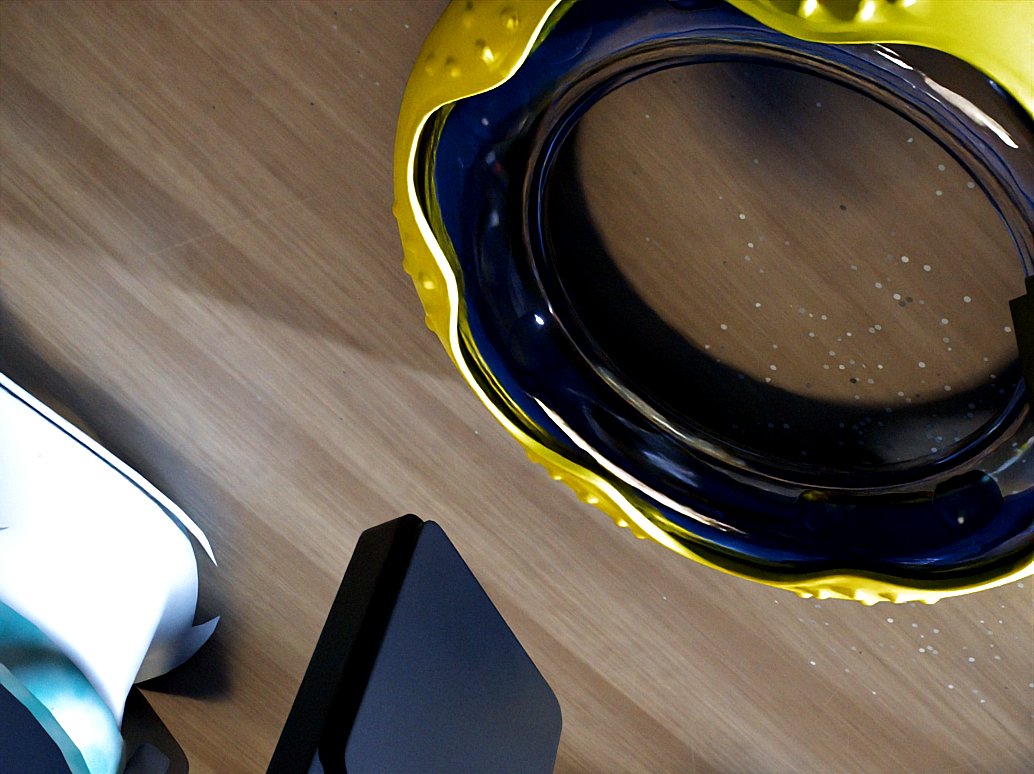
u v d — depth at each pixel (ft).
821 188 0.667
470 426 0.881
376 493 0.966
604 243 0.744
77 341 1.004
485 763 0.510
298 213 0.826
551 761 0.551
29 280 0.983
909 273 0.675
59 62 0.830
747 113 0.658
